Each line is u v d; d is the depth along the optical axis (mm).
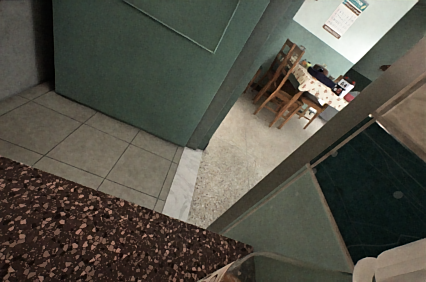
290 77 3228
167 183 1155
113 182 998
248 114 2492
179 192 1155
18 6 870
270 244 190
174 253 167
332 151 171
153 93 1163
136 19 918
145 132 1360
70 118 1139
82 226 149
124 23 933
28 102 1077
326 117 4365
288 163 232
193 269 166
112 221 161
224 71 1048
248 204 273
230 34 931
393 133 131
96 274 134
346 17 2641
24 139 931
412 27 3893
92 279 131
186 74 1074
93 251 141
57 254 131
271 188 241
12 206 137
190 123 1287
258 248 204
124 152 1158
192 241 182
